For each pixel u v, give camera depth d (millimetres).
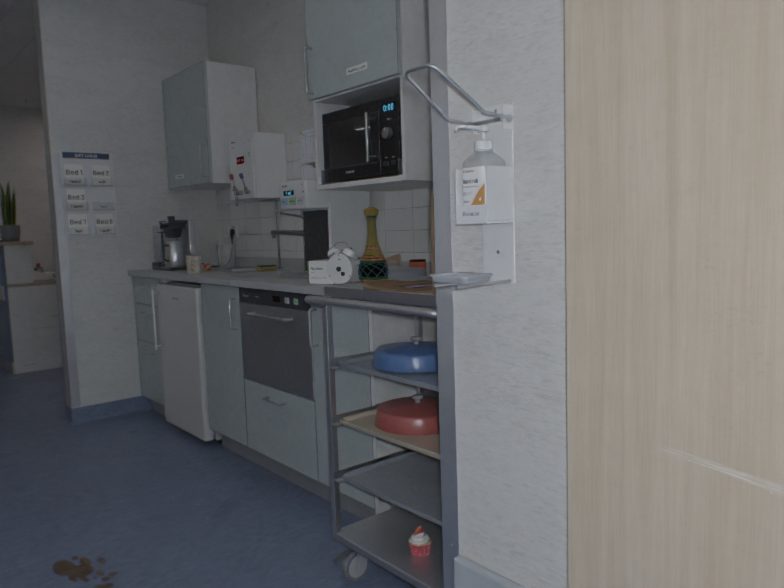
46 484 3023
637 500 1019
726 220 880
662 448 980
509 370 1297
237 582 2123
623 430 1027
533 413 1261
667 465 976
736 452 897
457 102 1340
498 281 1244
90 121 3940
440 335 1437
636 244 983
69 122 3867
